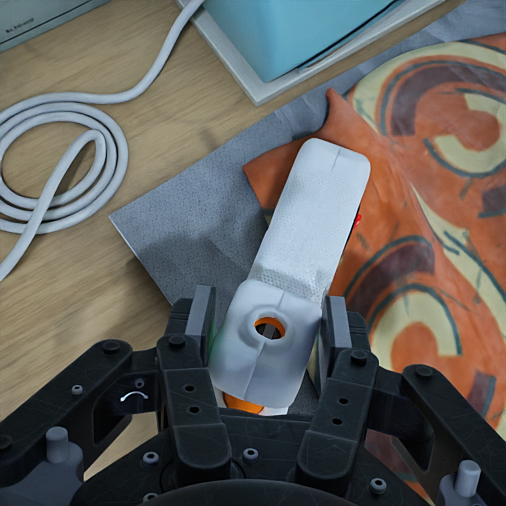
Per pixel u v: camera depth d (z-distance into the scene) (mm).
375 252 419
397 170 418
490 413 392
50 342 415
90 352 208
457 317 398
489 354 400
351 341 234
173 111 473
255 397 239
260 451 176
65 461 178
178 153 462
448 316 397
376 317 411
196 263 427
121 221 432
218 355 239
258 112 474
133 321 421
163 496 130
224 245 432
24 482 170
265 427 185
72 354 413
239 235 435
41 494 167
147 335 419
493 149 452
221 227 436
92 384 194
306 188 315
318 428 176
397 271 411
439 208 437
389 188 416
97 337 417
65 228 441
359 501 163
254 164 445
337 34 465
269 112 475
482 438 185
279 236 303
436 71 474
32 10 471
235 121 471
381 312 412
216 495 126
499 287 422
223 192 444
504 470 175
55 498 166
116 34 493
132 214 434
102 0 500
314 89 471
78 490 162
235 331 245
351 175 320
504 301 419
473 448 182
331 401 187
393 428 213
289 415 192
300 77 476
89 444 197
